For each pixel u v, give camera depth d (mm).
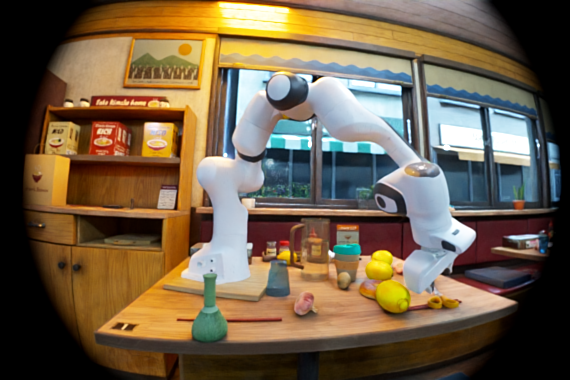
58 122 1227
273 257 1013
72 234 990
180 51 1561
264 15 1678
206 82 1573
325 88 605
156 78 1522
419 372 1149
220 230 728
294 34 1622
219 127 1624
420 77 1800
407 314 522
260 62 1613
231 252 718
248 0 1654
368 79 1704
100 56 1486
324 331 457
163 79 1528
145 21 1553
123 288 1003
